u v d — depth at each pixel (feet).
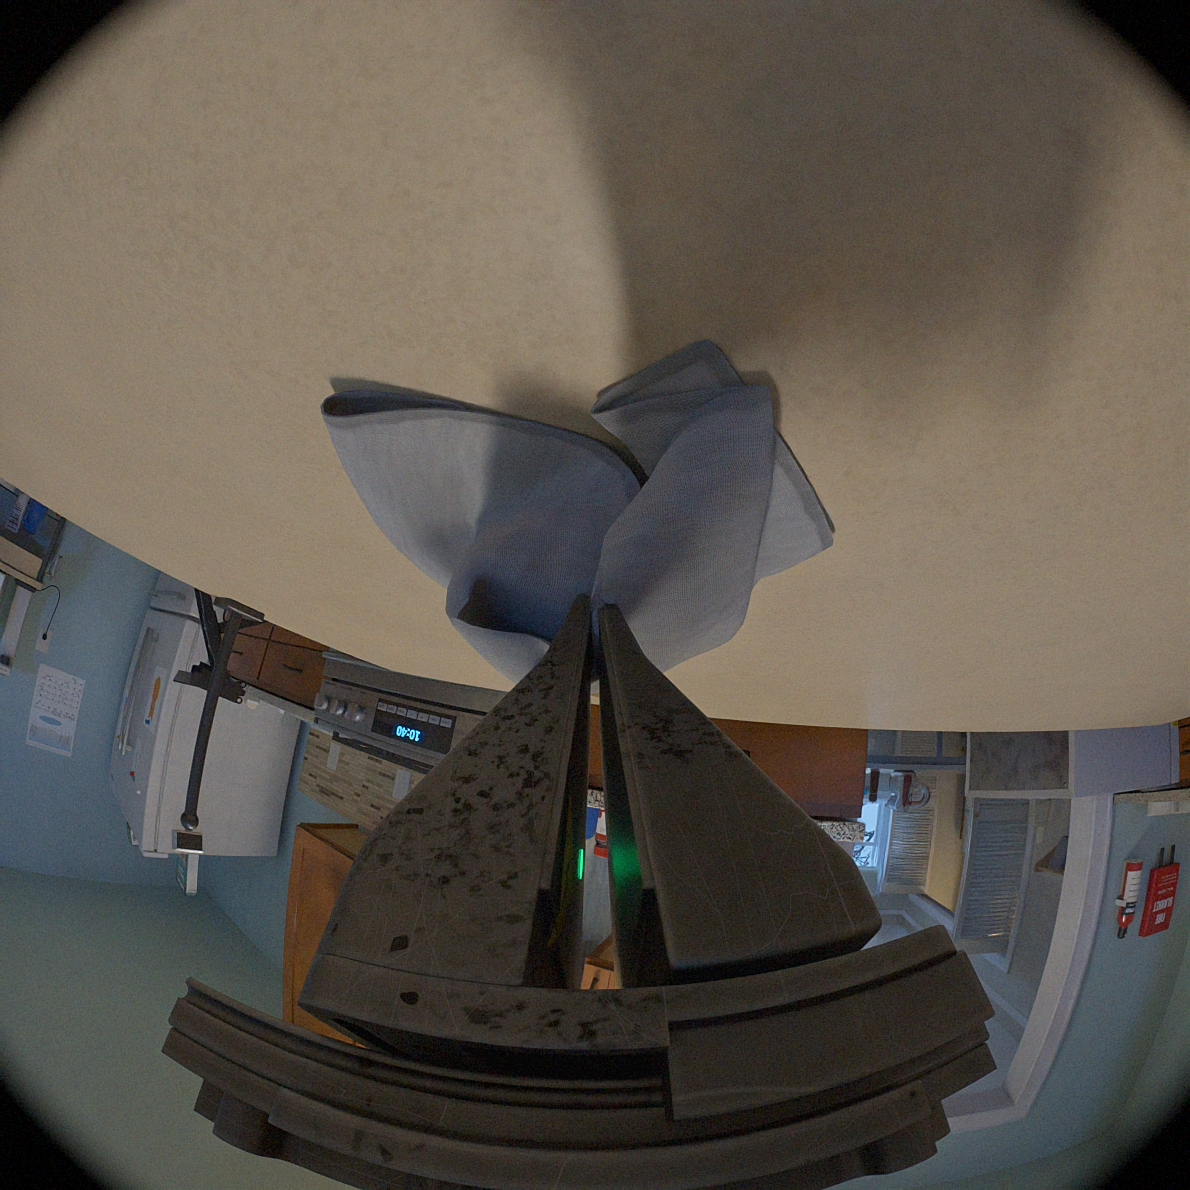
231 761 4.859
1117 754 1.636
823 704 1.314
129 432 0.376
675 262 0.193
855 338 0.209
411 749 2.865
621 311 0.231
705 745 0.172
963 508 0.319
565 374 0.288
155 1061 1.416
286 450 0.416
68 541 3.956
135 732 4.152
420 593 0.869
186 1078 1.509
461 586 0.302
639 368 0.273
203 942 4.229
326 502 0.532
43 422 0.322
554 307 0.234
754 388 0.256
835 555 0.453
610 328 0.245
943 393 0.221
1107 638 0.460
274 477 0.478
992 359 0.182
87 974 1.764
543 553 0.314
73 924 2.315
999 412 0.214
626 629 0.267
